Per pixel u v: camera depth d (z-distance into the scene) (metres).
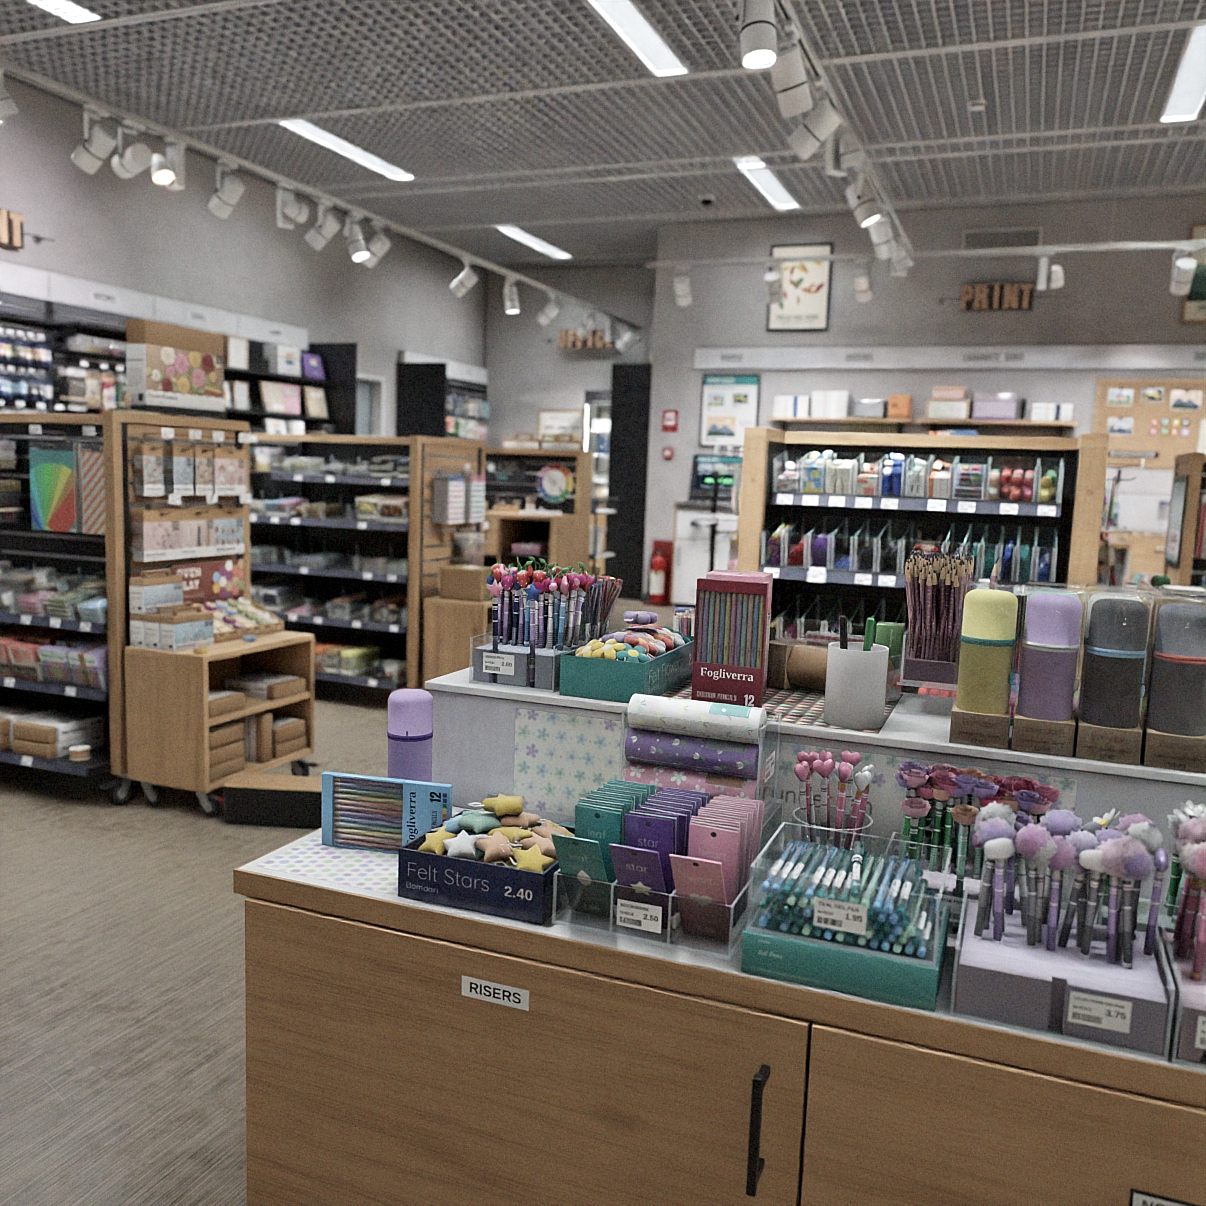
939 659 1.501
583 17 5.496
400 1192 1.297
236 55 6.172
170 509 3.824
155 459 3.667
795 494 3.327
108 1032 2.257
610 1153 1.183
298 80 6.555
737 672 1.473
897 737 1.372
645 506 10.276
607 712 1.516
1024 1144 1.014
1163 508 8.531
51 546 4.120
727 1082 1.121
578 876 1.203
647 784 1.335
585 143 7.569
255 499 5.971
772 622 3.379
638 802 1.273
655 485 10.107
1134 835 1.066
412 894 1.273
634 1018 1.154
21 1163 1.832
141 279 7.762
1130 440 8.562
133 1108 1.998
